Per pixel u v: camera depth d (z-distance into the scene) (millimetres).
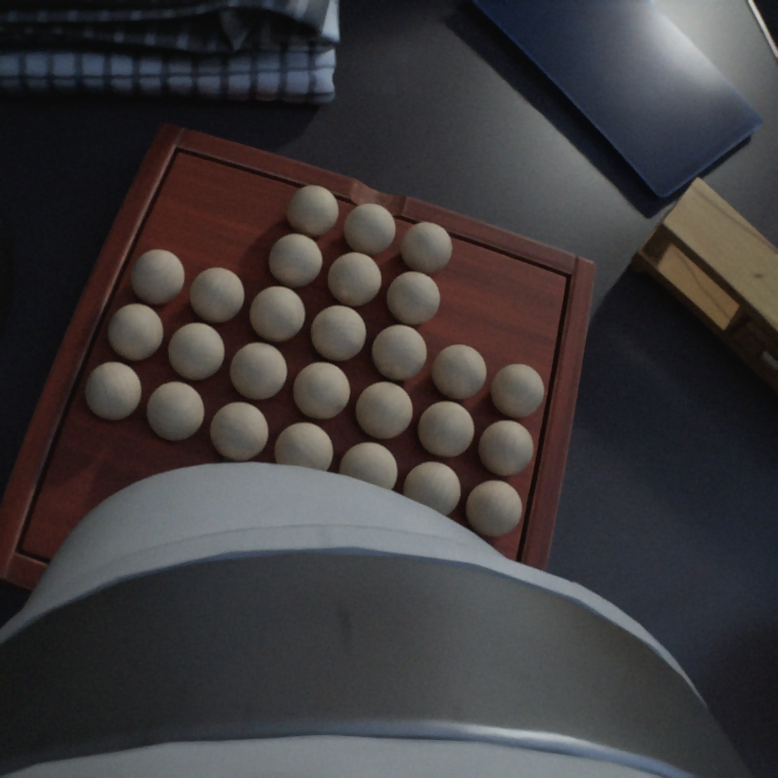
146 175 266
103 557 82
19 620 59
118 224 258
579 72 352
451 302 274
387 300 262
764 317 294
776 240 354
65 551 91
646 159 344
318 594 51
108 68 286
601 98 350
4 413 258
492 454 247
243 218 269
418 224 268
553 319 280
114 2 261
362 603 51
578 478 293
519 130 341
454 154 329
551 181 335
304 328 260
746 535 300
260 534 60
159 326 239
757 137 376
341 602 51
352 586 53
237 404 235
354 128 324
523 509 255
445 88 341
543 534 253
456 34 354
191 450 240
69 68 282
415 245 264
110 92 298
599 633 56
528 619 53
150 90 296
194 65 294
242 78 300
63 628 53
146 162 268
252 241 267
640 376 313
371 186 316
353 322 249
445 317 272
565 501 289
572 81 349
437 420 244
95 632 50
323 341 248
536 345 275
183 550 59
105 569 60
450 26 355
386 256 275
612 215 336
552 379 275
